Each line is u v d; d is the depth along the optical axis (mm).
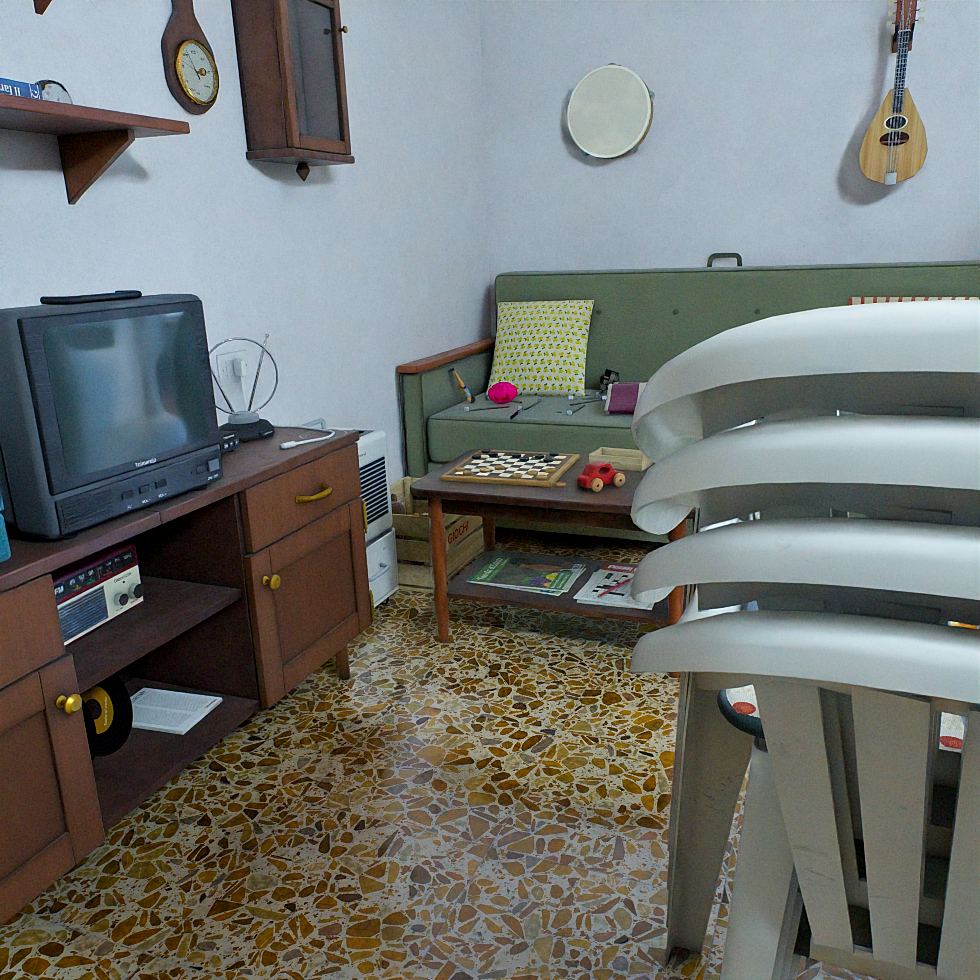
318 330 2623
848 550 527
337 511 1990
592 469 2131
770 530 554
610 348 3441
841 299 3087
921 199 3117
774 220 3310
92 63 1811
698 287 3255
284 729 1973
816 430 521
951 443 488
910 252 3173
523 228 3676
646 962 1314
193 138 2089
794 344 510
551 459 2375
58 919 1445
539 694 2081
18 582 1235
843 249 3250
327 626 1997
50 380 1274
